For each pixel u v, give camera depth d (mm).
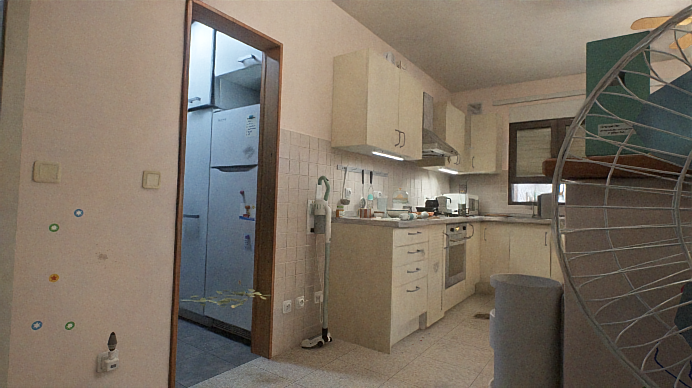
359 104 2707
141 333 1688
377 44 3433
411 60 3982
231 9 2084
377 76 2780
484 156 4466
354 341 2617
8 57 1296
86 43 1502
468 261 3852
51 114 1408
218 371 2134
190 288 2941
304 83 2603
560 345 639
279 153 2400
